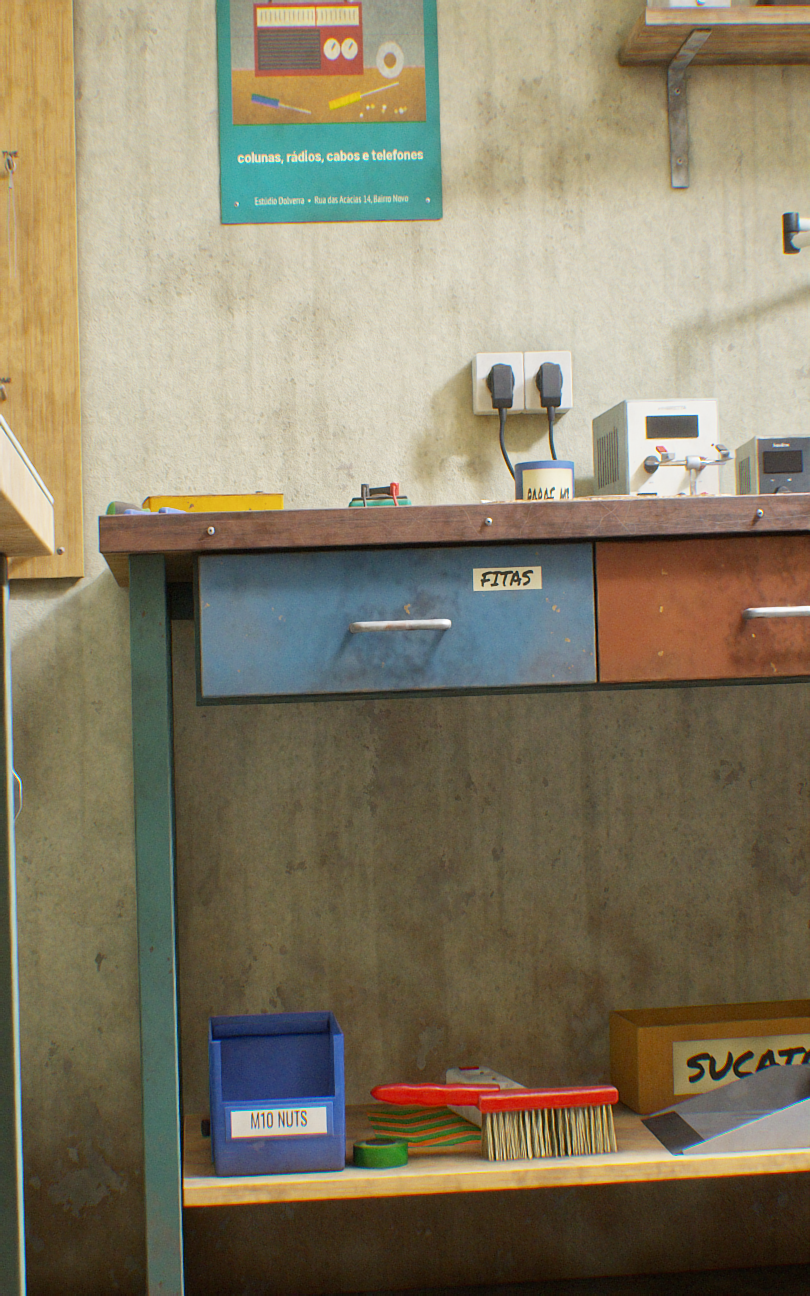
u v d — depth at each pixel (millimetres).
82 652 3219
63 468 3207
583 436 3284
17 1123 1328
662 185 3304
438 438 3267
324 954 3232
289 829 3234
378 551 2627
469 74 3287
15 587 3214
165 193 3248
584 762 3269
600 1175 2651
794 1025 2995
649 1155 2691
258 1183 2621
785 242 3193
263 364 3251
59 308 3213
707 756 3283
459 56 3287
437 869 3248
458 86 3285
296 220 3259
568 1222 3248
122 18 3251
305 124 3264
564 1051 3255
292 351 3255
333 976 3232
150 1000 2607
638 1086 2971
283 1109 2667
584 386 3286
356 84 3271
